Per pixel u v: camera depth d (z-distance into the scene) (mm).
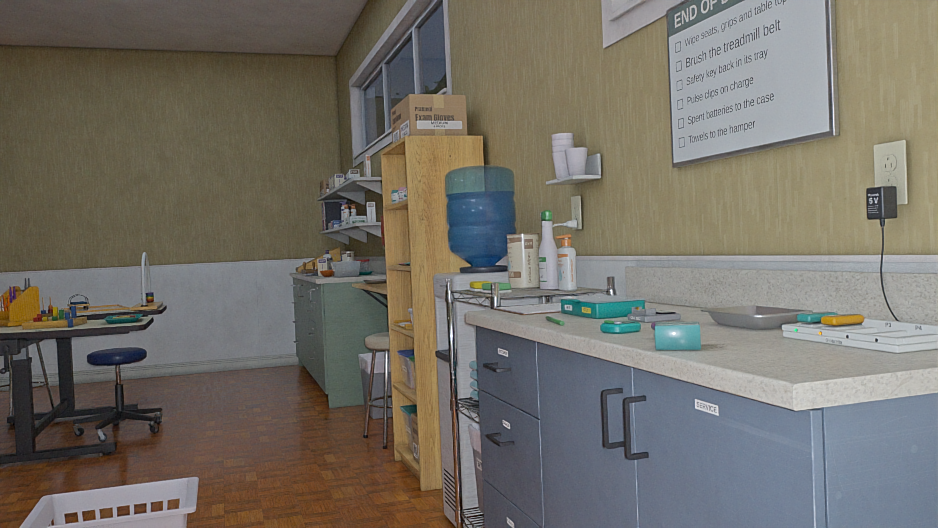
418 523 3060
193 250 7304
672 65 2072
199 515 3270
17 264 6860
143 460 4209
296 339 7373
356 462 3981
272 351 7523
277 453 4231
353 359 5443
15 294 4559
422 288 3457
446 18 4045
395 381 3975
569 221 2665
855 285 1475
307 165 7619
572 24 2664
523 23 3078
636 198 2314
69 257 6986
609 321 1519
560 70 2774
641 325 1623
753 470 1046
